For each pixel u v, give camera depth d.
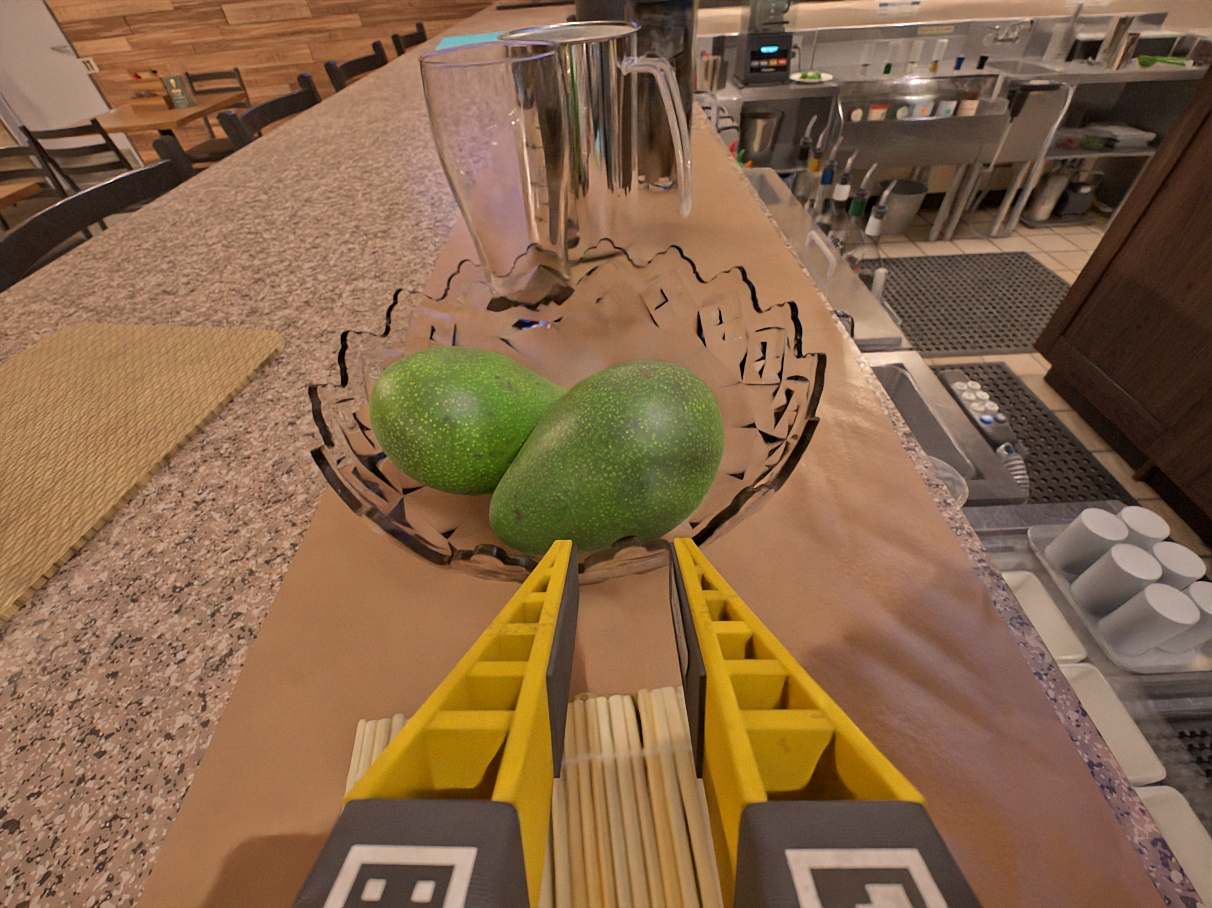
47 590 0.228
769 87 2.254
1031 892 0.138
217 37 3.715
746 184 0.541
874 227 1.024
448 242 0.475
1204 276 1.313
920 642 0.189
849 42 2.460
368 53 3.806
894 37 2.445
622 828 0.147
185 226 0.554
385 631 0.204
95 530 0.249
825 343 0.325
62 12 3.584
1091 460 1.598
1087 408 1.719
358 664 0.195
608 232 0.412
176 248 0.510
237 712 0.185
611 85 0.343
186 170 0.931
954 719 0.170
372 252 0.471
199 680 0.195
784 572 0.213
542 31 0.386
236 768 0.171
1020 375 1.923
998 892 0.138
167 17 3.624
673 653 0.191
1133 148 2.480
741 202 0.503
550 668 0.074
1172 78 2.197
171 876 0.151
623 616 0.203
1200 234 1.316
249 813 0.162
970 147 2.406
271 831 0.158
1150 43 2.295
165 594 0.223
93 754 0.177
